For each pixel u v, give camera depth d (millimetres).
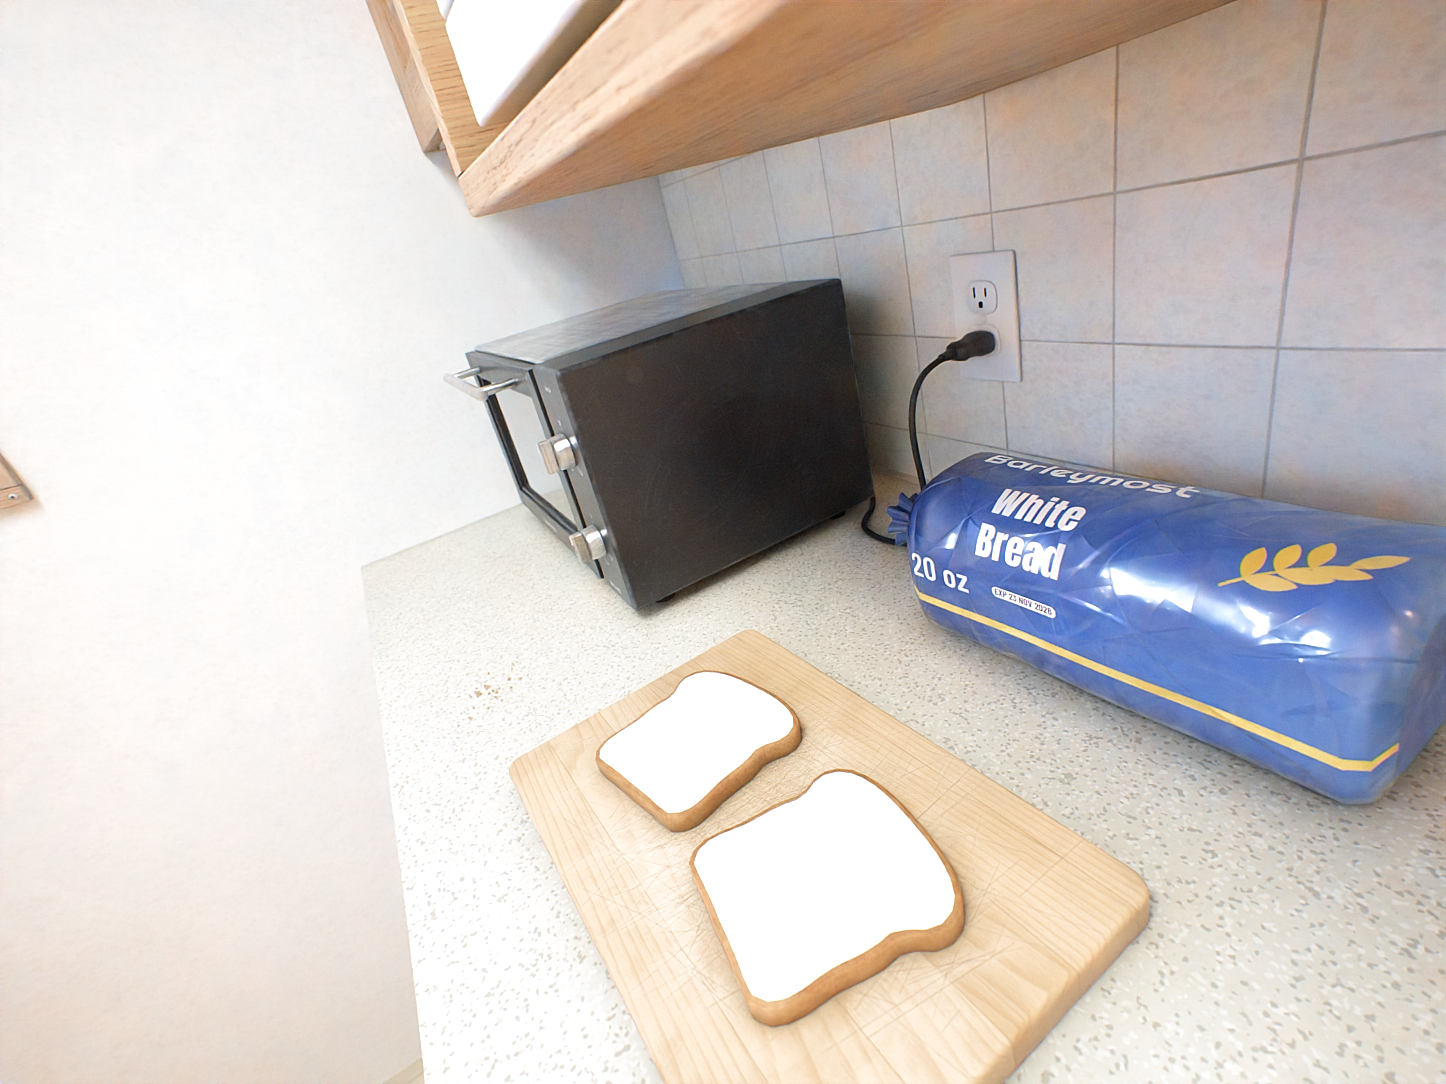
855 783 388
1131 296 513
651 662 605
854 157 695
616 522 622
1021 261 580
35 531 832
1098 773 395
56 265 782
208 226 831
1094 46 418
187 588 916
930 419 751
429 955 393
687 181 989
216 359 867
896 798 373
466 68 355
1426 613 301
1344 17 370
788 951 311
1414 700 315
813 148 741
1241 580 342
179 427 867
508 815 478
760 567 713
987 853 345
